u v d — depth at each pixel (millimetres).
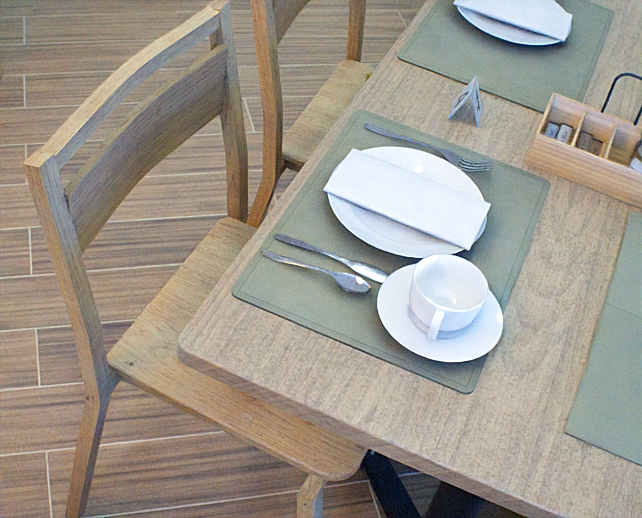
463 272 1084
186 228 2219
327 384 1013
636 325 1136
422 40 1529
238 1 2975
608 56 1595
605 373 1074
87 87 2550
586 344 1107
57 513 1657
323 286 1109
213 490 1740
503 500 956
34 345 1915
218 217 2261
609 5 1733
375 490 1758
